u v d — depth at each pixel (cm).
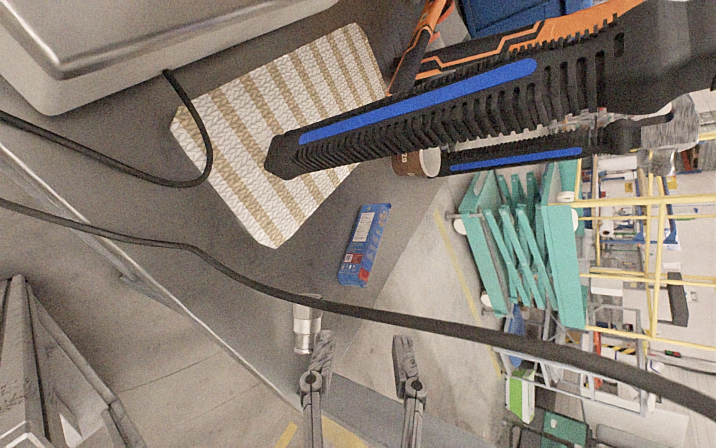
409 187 49.5
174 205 23.0
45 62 10.7
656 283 208.3
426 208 53.8
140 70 17.4
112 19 11.7
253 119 27.8
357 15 40.2
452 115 16.6
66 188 18.5
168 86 22.9
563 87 13.3
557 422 422.4
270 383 29.1
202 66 24.8
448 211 260.4
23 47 10.8
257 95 28.2
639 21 11.8
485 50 38.8
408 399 15.0
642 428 381.9
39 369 27.3
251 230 27.4
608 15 31.5
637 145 35.7
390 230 45.0
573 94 13.1
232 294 26.3
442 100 17.1
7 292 58.4
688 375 586.1
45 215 18.0
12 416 17.4
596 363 7.4
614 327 683.0
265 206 28.6
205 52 21.9
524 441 421.3
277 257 29.9
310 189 32.9
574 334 652.1
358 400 27.4
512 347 8.5
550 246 231.3
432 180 55.8
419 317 10.6
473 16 67.1
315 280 33.6
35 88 14.2
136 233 21.1
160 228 22.3
